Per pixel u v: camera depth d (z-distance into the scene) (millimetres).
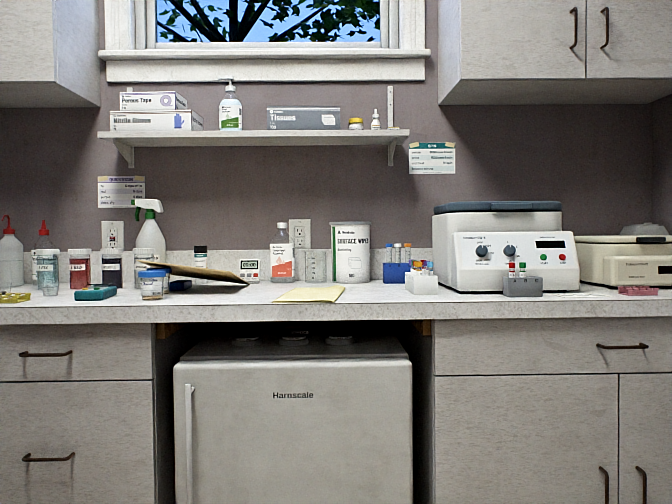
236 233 1788
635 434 1238
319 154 1785
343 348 1350
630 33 1491
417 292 1336
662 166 1751
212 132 1599
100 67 1766
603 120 1797
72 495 1221
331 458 1223
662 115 1749
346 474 1225
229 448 1219
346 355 1282
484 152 1794
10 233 1676
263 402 1217
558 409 1234
